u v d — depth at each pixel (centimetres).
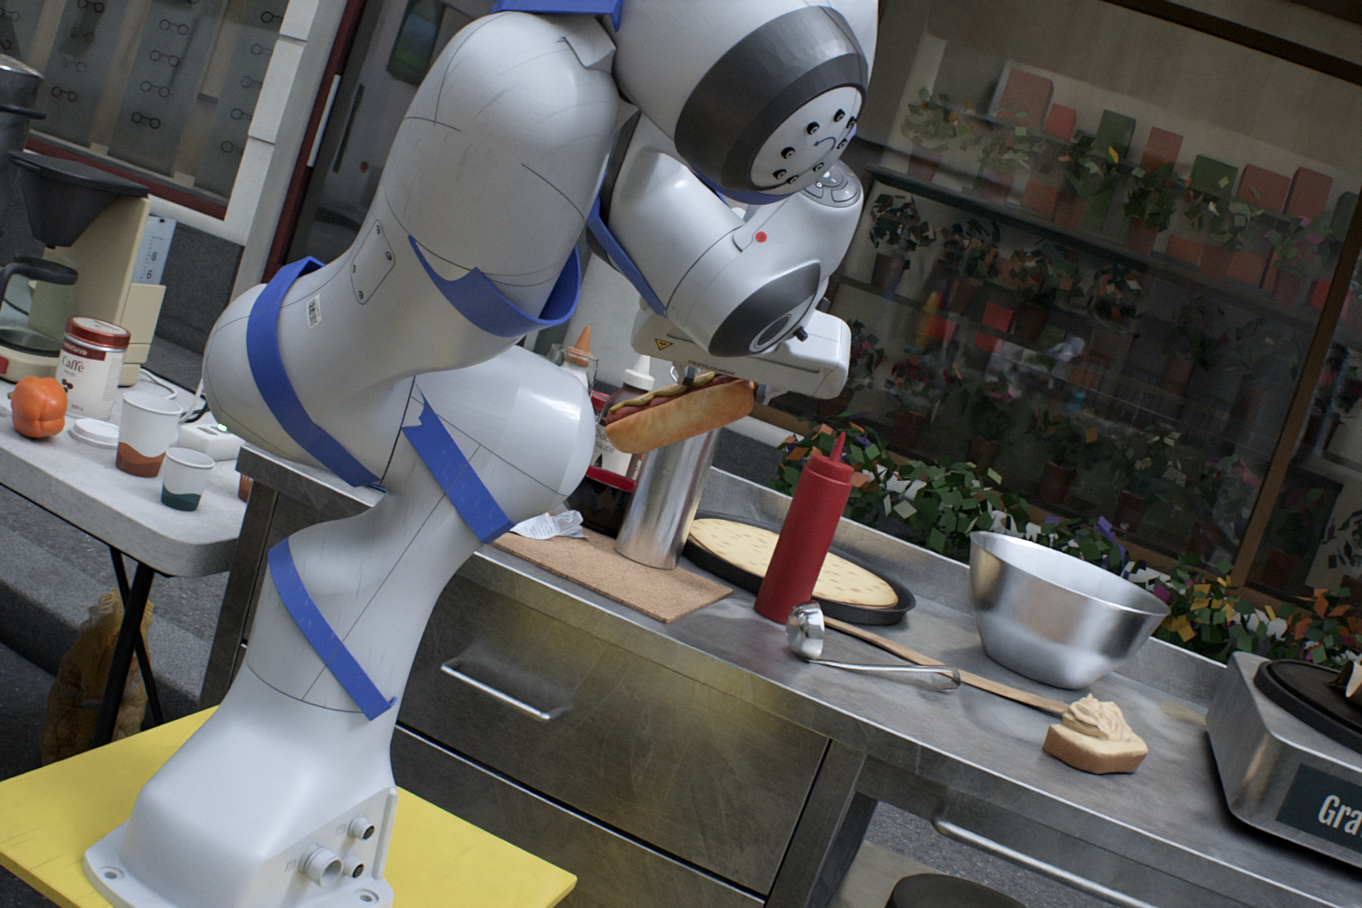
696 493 141.8
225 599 140.1
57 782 85.4
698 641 122.6
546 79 60.0
